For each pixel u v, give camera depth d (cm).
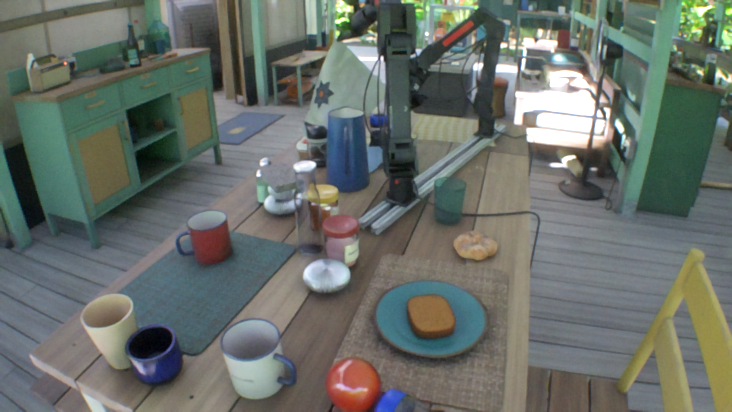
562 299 191.8
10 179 208.3
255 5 430.9
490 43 141.3
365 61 724.5
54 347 65.9
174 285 82.8
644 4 206.6
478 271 87.8
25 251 220.0
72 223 249.9
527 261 91.2
